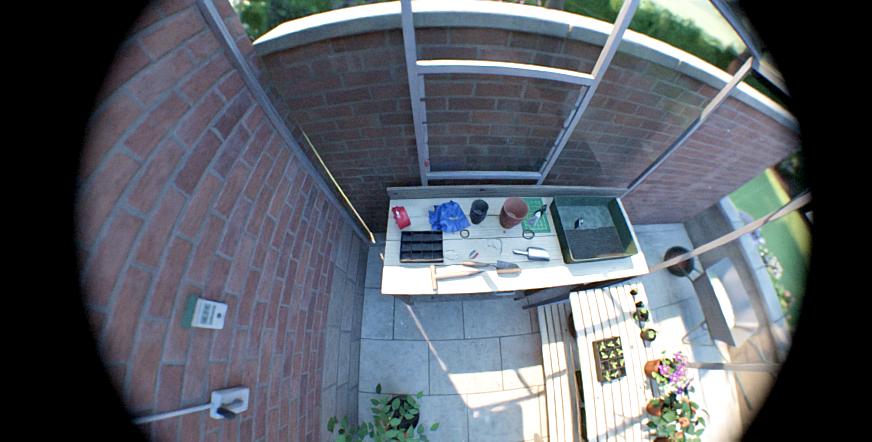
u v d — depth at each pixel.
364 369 1.514
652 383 0.769
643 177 1.092
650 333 0.823
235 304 0.542
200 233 0.441
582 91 0.660
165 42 0.252
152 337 0.265
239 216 0.592
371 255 1.997
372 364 1.536
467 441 1.244
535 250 1.078
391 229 1.153
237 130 0.557
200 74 0.376
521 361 1.539
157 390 0.238
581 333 0.943
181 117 0.353
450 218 1.171
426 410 1.368
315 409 0.857
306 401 0.806
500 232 1.141
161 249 0.321
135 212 0.261
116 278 0.210
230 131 0.527
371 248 2.031
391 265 1.057
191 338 0.367
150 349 0.252
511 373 1.497
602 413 0.736
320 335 1.054
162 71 0.270
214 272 0.478
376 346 1.608
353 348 1.472
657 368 0.717
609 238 1.101
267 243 0.729
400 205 1.227
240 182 0.592
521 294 1.547
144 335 0.247
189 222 0.405
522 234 1.122
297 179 0.938
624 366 0.805
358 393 1.425
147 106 0.257
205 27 0.344
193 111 0.384
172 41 0.268
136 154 0.253
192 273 0.403
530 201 1.234
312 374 0.905
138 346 0.228
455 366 1.538
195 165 0.416
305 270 0.991
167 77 0.287
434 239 1.120
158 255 0.312
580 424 1.028
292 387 0.734
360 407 1.361
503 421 1.312
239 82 0.524
